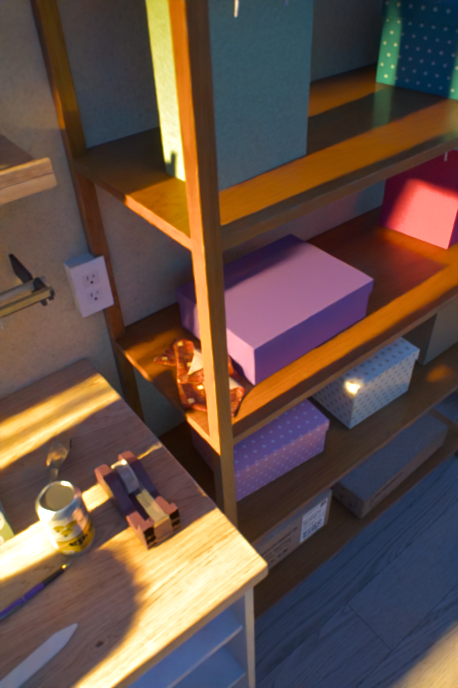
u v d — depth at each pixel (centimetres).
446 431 190.0
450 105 104.2
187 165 63.1
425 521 186.7
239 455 128.1
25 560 83.8
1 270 96.6
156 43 73.0
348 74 121.1
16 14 77.8
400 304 123.2
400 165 86.0
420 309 121.7
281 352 106.0
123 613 77.4
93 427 103.4
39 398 109.6
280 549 160.6
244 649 112.2
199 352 110.0
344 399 144.2
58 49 81.0
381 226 149.2
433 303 123.1
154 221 76.5
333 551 167.3
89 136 94.1
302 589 170.9
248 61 72.3
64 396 109.7
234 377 106.3
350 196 148.1
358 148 90.0
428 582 170.9
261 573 82.2
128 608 77.9
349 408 144.0
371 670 152.8
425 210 138.3
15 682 70.6
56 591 80.0
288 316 105.5
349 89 113.2
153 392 138.7
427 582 170.9
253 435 132.4
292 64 77.8
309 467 139.3
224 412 90.3
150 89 96.7
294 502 131.9
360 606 166.2
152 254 116.0
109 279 108.5
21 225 94.7
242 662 119.4
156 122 100.7
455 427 201.5
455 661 153.5
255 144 80.4
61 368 116.3
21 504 91.3
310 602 167.8
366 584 171.3
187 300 111.4
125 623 76.3
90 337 116.9
